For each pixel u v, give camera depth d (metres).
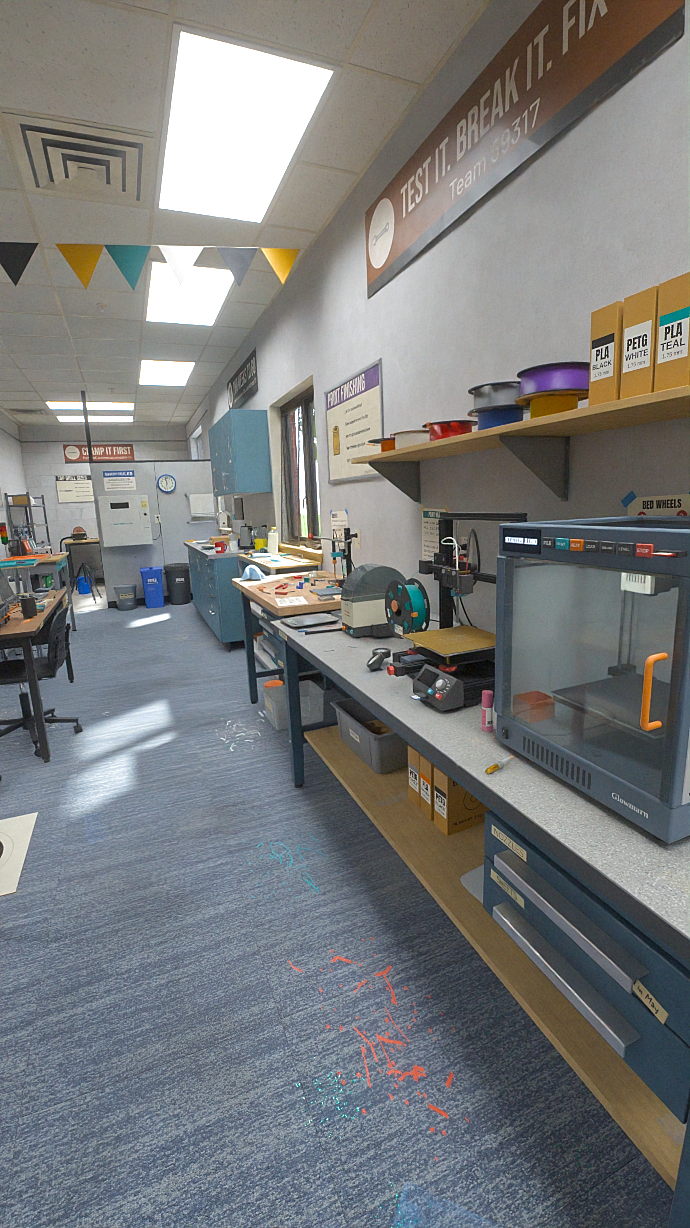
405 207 2.209
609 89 1.278
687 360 0.958
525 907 0.952
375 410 2.698
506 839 0.983
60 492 9.536
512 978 1.134
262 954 1.559
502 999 1.380
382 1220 0.940
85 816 2.312
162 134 2.161
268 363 4.425
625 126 1.265
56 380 6.198
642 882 0.694
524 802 0.894
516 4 1.521
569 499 1.594
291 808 2.323
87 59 1.767
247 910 1.736
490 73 1.651
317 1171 1.021
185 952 1.574
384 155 2.329
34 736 2.923
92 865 1.984
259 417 4.609
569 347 1.522
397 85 1.967
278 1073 1.216
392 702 1.368
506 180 1.664
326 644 1.956
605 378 1.127
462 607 2.102
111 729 3.242
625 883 0.694
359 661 1.731
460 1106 1.129
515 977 1.136
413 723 1.234
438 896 1.389
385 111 2.106
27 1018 1.366
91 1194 0.988
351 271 2.778
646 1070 0.727
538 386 1.335
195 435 9.525
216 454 5.340
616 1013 0.767
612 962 0.726
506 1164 1.017
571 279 1.483
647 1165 0.998
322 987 1.441
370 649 1.866
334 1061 1.239
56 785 2.587
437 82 1.917
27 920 1.714
